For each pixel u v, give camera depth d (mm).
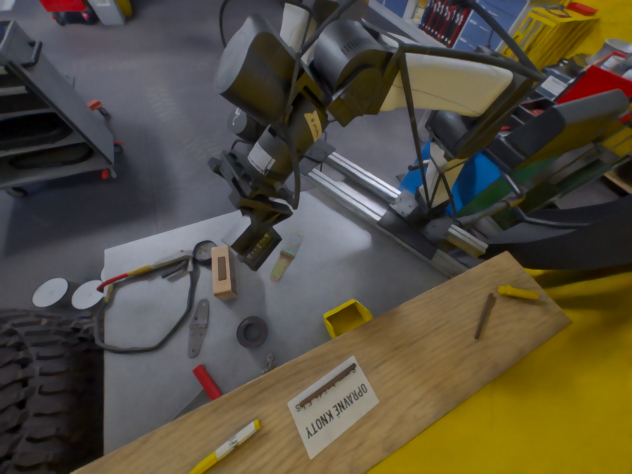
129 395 462
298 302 585
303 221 714
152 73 2655
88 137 1526
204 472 265
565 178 1887
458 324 376
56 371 563
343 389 316
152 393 467
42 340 586
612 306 383
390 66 192
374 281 632
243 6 3958
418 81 229
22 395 476
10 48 1130
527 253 656
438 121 357
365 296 608
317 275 627
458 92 262
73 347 653
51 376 561
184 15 3561
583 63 2111
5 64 1101
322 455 281
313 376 322
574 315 418
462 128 326
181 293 573
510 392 293
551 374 289
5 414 452
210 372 494
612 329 319
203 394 473
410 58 201
